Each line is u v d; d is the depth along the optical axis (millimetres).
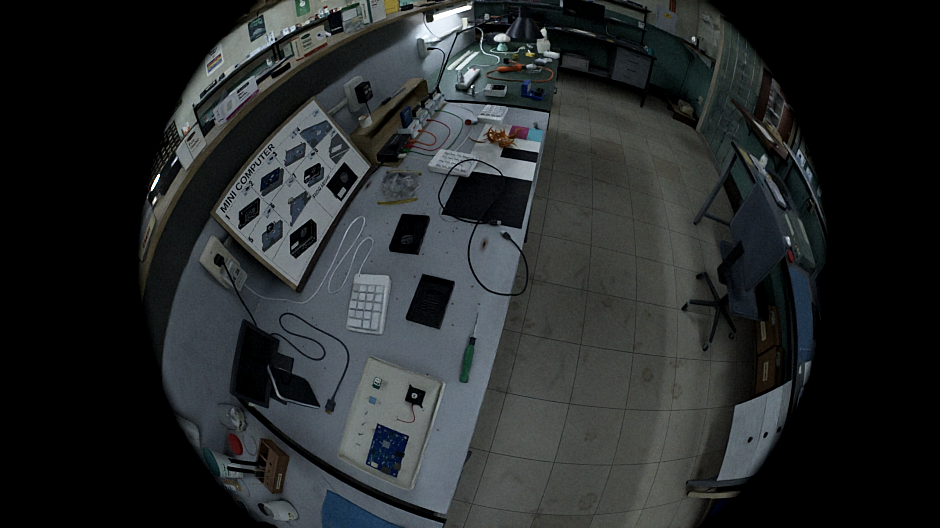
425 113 920
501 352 1317
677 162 2094
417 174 787
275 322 563
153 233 160
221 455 268
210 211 380
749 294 915
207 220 375
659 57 2376
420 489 384
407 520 339
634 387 1171
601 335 1333
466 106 1019
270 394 454
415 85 912
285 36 1694
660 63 2451
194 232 336
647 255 1569
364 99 768
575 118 2389
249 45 1333
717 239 1623
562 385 1216
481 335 552
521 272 1539
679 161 2106
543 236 1659
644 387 1163
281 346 531
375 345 542
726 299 1146
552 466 1003
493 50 1500
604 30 2393
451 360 527
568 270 1536
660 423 1042
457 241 670
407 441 430
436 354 533
